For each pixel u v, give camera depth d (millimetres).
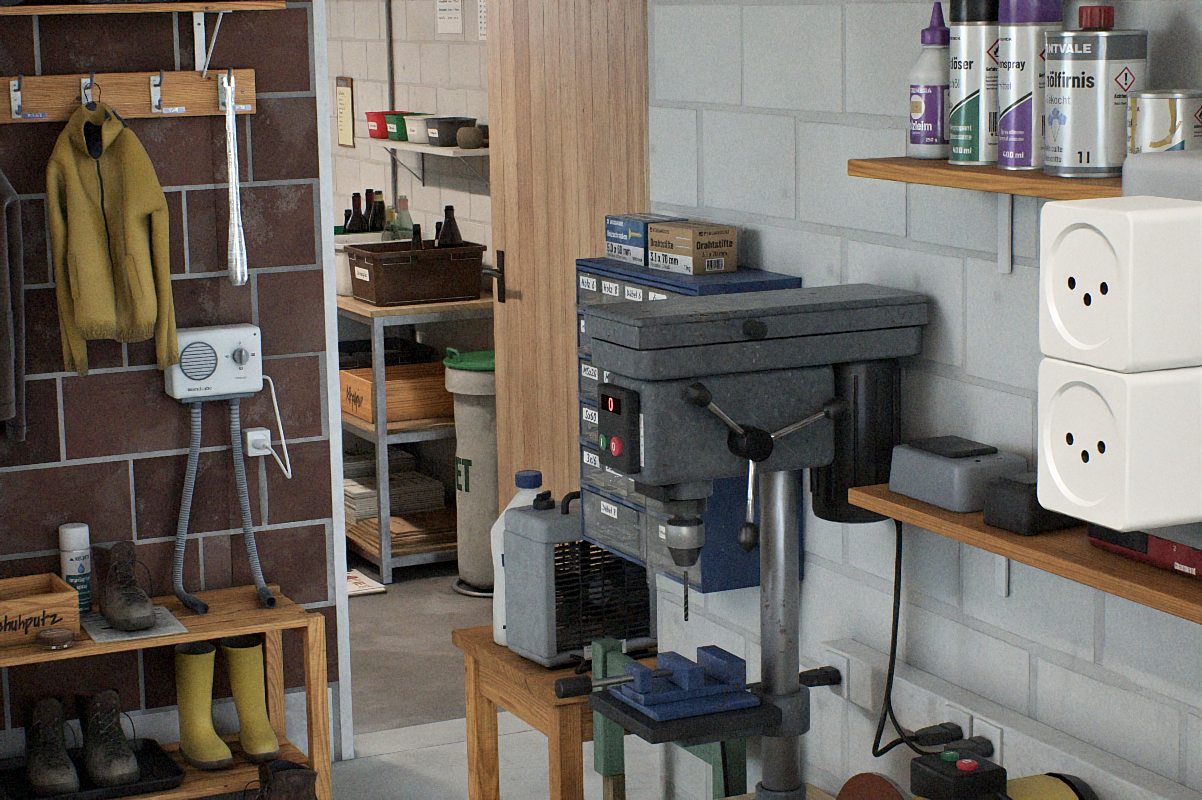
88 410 5425
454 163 8024
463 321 8078
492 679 3817
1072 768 2600
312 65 5536
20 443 5370
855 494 2724
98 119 5248
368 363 8053
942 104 2629
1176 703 2503
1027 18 2449
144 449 5493
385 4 8418
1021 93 2464
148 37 5362
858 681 2992
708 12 3284
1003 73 2476
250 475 5611
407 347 8365
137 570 5527
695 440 2742
